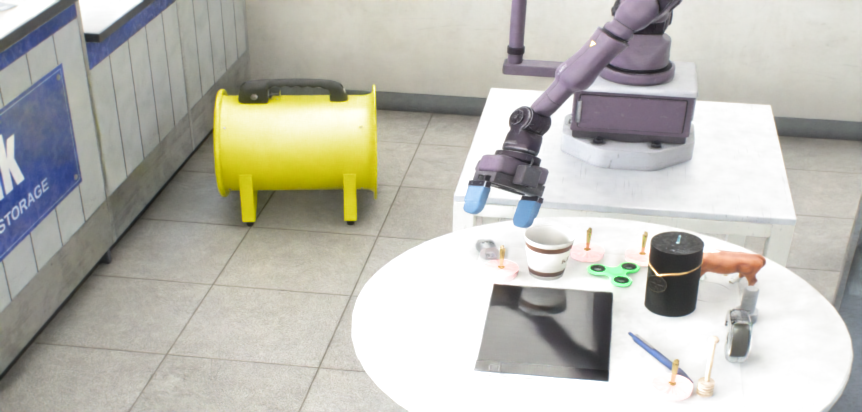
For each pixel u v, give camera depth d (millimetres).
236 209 3439
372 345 1655
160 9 3236
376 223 3379
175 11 3351
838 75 3860
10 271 2562
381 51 4016
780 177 2184
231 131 3195
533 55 3955
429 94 4086
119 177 3091
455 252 1898
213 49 3711
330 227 3352
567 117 2316
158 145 3336
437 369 1607
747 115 2449
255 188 3309
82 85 2809
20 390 2636
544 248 1780
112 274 3095
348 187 3271
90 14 2911
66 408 2581
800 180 3691
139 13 3095
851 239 2203
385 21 3952
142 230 3314
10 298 2575
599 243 1934
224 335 2850
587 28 3876
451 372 1601
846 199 3578
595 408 1536
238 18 3924
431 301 1763
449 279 1821
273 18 3997
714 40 3845
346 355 2784
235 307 2963
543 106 1885
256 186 3291
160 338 2833
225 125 3199
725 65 3889
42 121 2623
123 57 3028
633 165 2192
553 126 2377
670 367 1611
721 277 1844
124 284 3052
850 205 3543
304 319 2920
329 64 4068
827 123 3951
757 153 2279
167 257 3181
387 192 3558
